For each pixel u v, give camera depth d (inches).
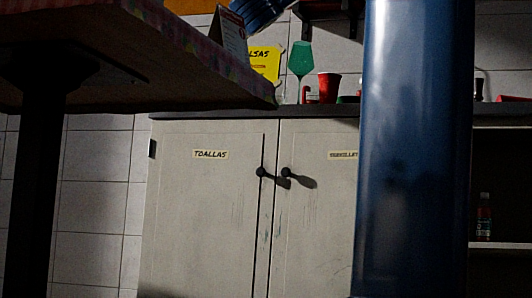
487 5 128.12
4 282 69.13
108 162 144.98
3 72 74.34
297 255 114.06
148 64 70.98
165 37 61.35
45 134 70.45
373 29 87.87
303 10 135.10
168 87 77.95
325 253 112.84
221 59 69.92
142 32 62.75
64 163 147.88
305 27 137.10
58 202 146.92
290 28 138.21
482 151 124.39
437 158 80.83
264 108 81.00
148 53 67.89
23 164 70.47
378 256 82.73
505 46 126.14
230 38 78.35
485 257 121.28
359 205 85.60
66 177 147.25
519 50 125.33
